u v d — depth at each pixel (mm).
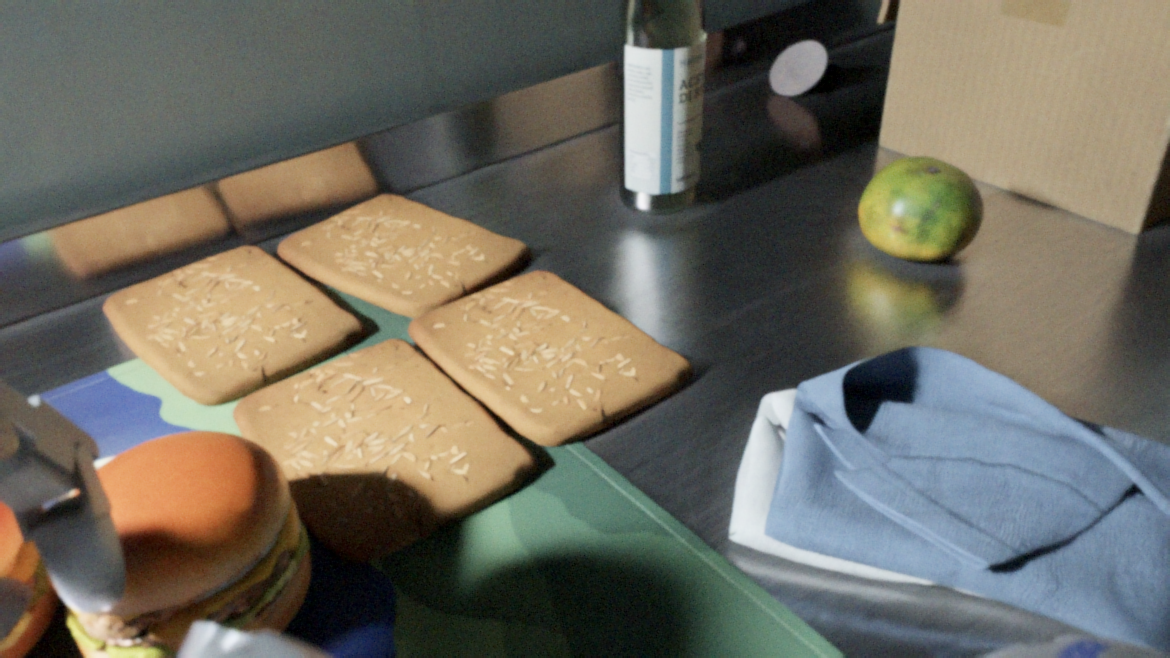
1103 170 744
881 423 531
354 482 534
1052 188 779
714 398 603
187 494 428
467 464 542
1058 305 673
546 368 612
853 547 469
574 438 569
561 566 495
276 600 459
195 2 712
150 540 415
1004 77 776
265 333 653
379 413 580
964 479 503
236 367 623
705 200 815
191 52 724
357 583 491
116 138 718
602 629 464
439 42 840
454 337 643
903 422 531
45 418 355
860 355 634
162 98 725
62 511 374
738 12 1032
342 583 492
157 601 414
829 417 546
